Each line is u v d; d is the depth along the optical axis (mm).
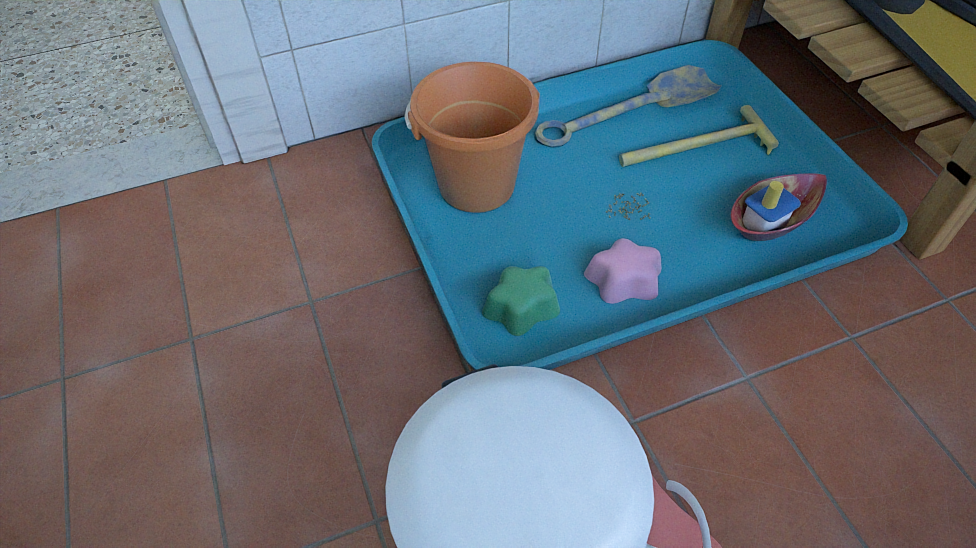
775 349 810
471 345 811
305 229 929
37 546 682
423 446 473
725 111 1059
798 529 685
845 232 911
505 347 810
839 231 912
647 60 1076
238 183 982
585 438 471
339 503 706
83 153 1023
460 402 492
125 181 987
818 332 823
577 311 840
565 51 1088
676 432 748
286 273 884
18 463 734
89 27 1218
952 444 737
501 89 908
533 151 1009
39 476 726
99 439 750
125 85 1118
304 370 799
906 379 784
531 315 813
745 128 999
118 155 1019
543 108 1060
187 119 1066
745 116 1023
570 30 1062
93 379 795
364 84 997
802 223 879
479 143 807
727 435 746
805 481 714
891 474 718
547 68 1099
